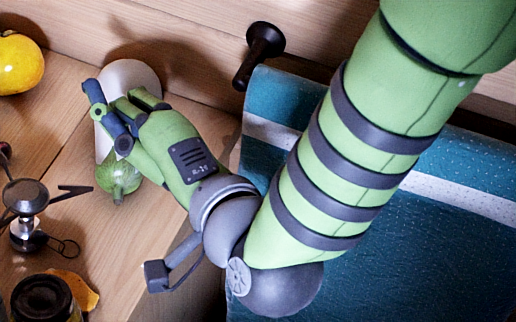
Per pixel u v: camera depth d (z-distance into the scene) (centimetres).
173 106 110.7
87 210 101.6
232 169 118.9
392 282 108.4
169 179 84.0
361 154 63.5
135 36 107.3
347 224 68.4
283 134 95.4
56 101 110.0
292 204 68.7
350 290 112.4
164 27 104.4
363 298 112.8
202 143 84.8
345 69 63.8
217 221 78.4
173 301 115.8
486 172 90.2
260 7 96.9
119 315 94.6
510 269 97.8
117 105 89.3
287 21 96.9
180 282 79.0
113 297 95.8
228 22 100.1
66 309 85.2
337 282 112.1
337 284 112.4
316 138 65.2
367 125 61.6
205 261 125.1
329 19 94.6
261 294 75.0
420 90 58.9
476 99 95.4
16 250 98.3
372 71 60.1
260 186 103.5
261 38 98.2
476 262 99.1
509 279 99.1
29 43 105.6
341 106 62.7
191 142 84.2
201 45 104.3
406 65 58.1
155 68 110.1
